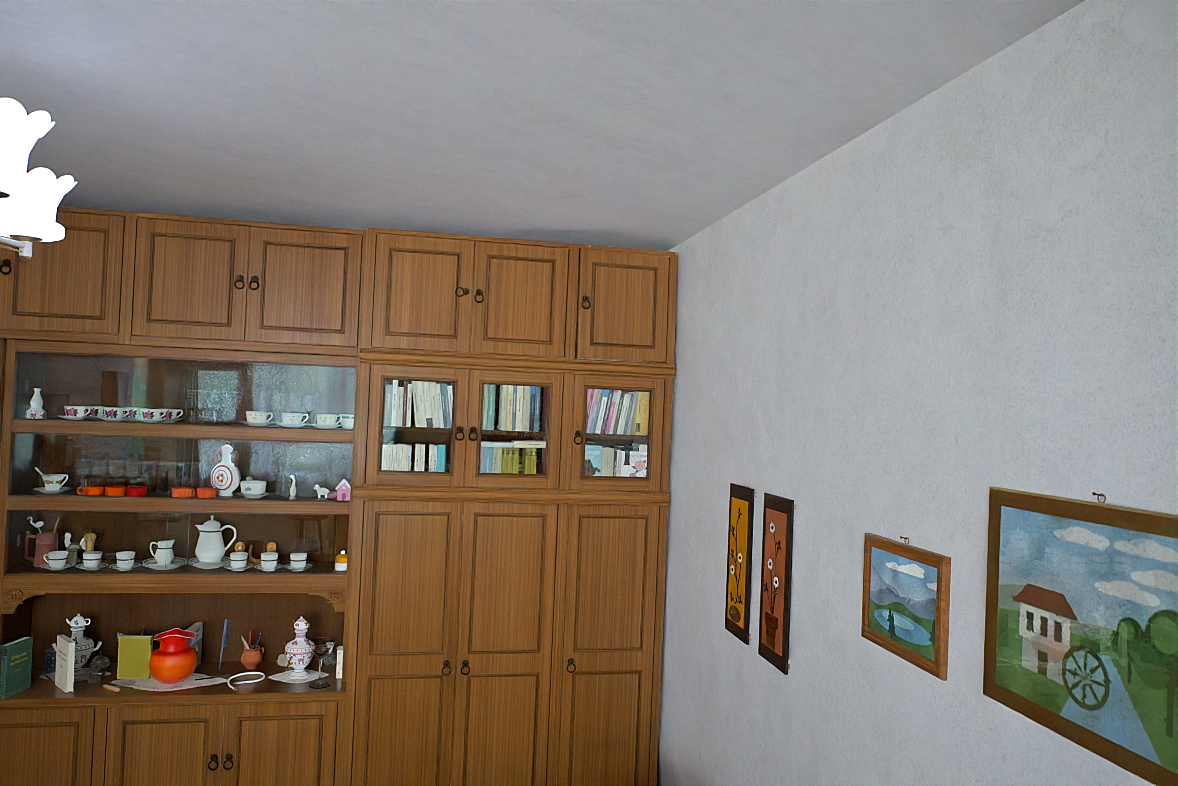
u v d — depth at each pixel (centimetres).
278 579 348.8
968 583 171.4
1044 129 155.8
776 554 257.1
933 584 181.2
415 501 346.2
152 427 339.8
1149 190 132.4
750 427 289.0
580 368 358.2
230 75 199.6
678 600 359.3
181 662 339.6
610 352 360.3
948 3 150.5
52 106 227.5
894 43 167.5
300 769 338.6
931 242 189.4
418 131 235.7
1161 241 129.8
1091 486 141.2
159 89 211.0
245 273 340.5
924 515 187.4
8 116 137.0
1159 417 128.7
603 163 259.2
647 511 365.3
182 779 330.0
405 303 345.9
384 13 163.8
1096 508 137.8
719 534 314.0
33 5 166.8
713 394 327.4
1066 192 149.7
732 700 294.1
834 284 233.8
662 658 378.5
